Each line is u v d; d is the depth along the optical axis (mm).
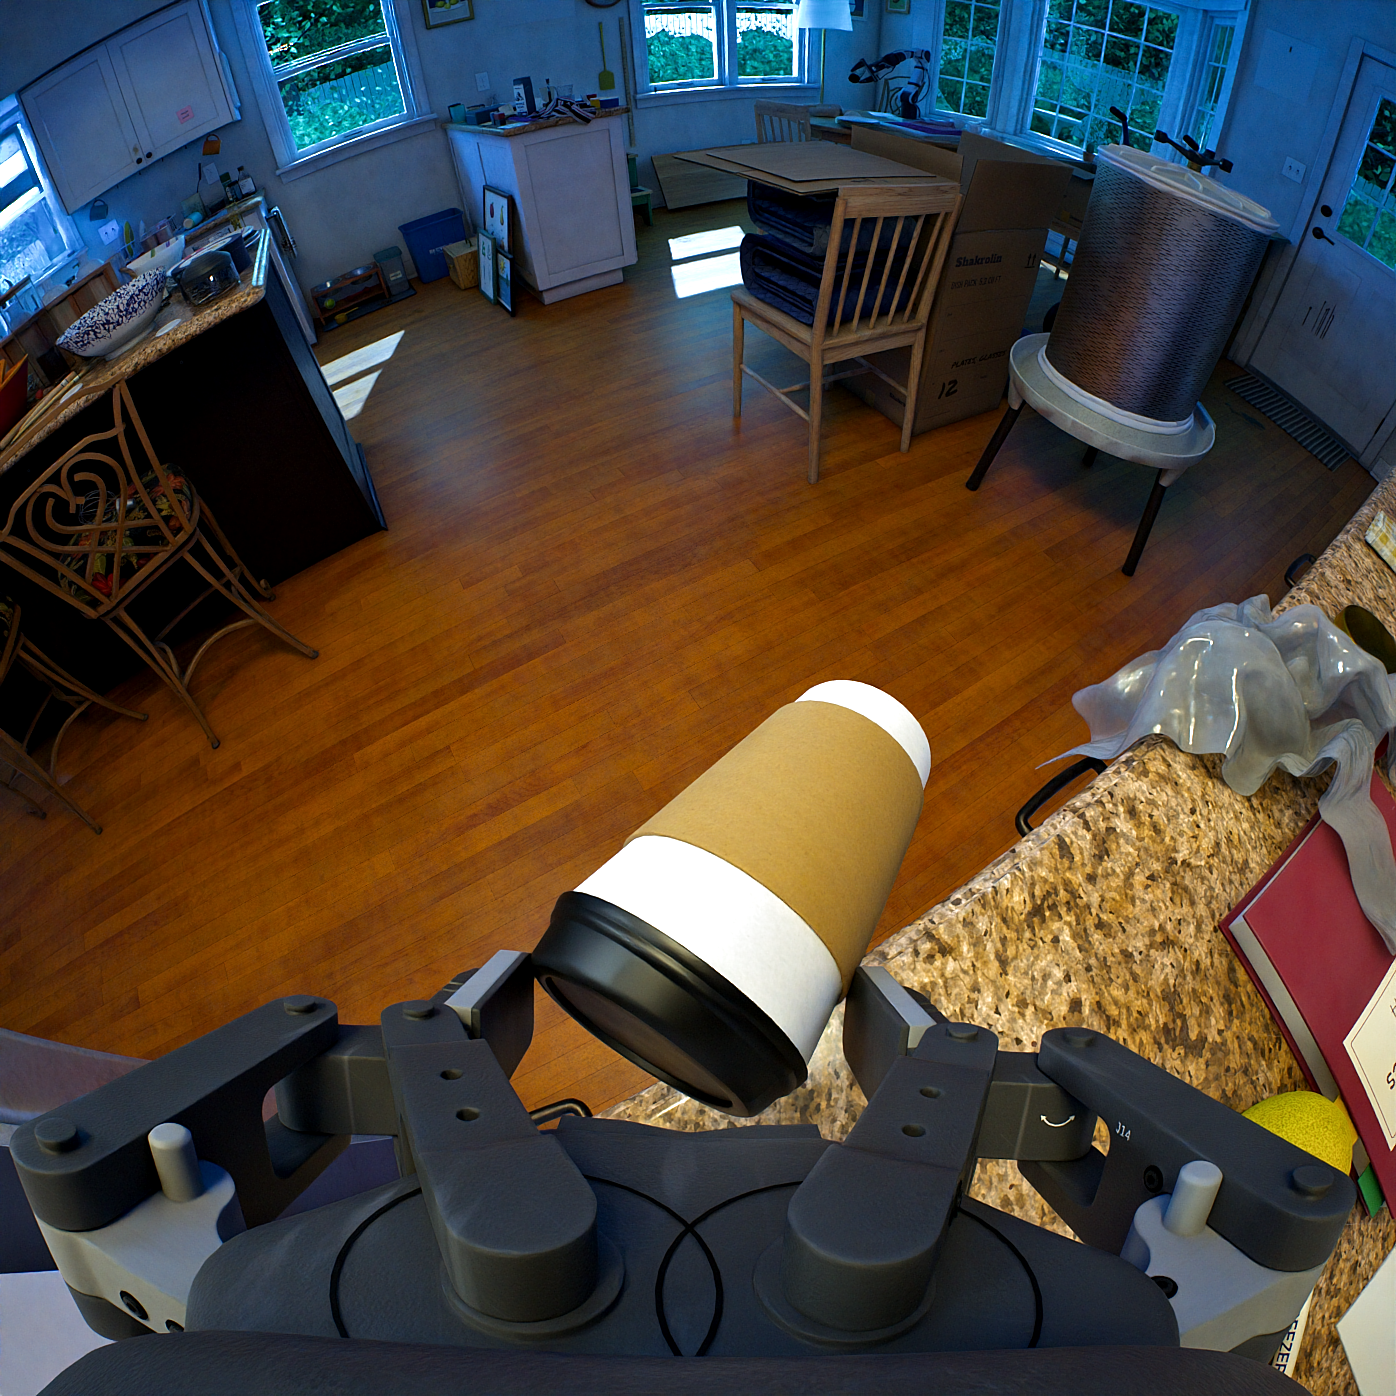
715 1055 100
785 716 159
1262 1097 228
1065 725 1378
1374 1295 136
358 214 2604
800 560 1660
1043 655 1482
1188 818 314
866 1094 109
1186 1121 54
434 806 1331
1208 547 1691
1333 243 1528
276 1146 68
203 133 1566
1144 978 272
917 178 1180
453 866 1260
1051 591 1590
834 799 134
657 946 105
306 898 1222
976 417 2020
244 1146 55
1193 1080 241
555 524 1772
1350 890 254
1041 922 292
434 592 1659
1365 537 441
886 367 1870
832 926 119
